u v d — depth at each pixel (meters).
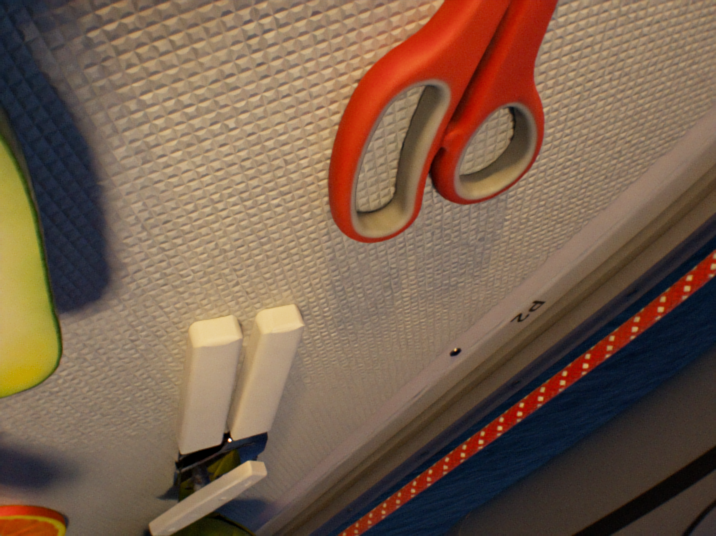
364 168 0.195
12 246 0.112
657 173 0.278
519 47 0.163
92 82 0.136
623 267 0.366
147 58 0.137
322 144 0.179
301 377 0.298
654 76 0.216
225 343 0.224
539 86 0.197
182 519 0.314
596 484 1.246
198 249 0.195
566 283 0.375
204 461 0.304
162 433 0.287
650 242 0.354
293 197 0.193
